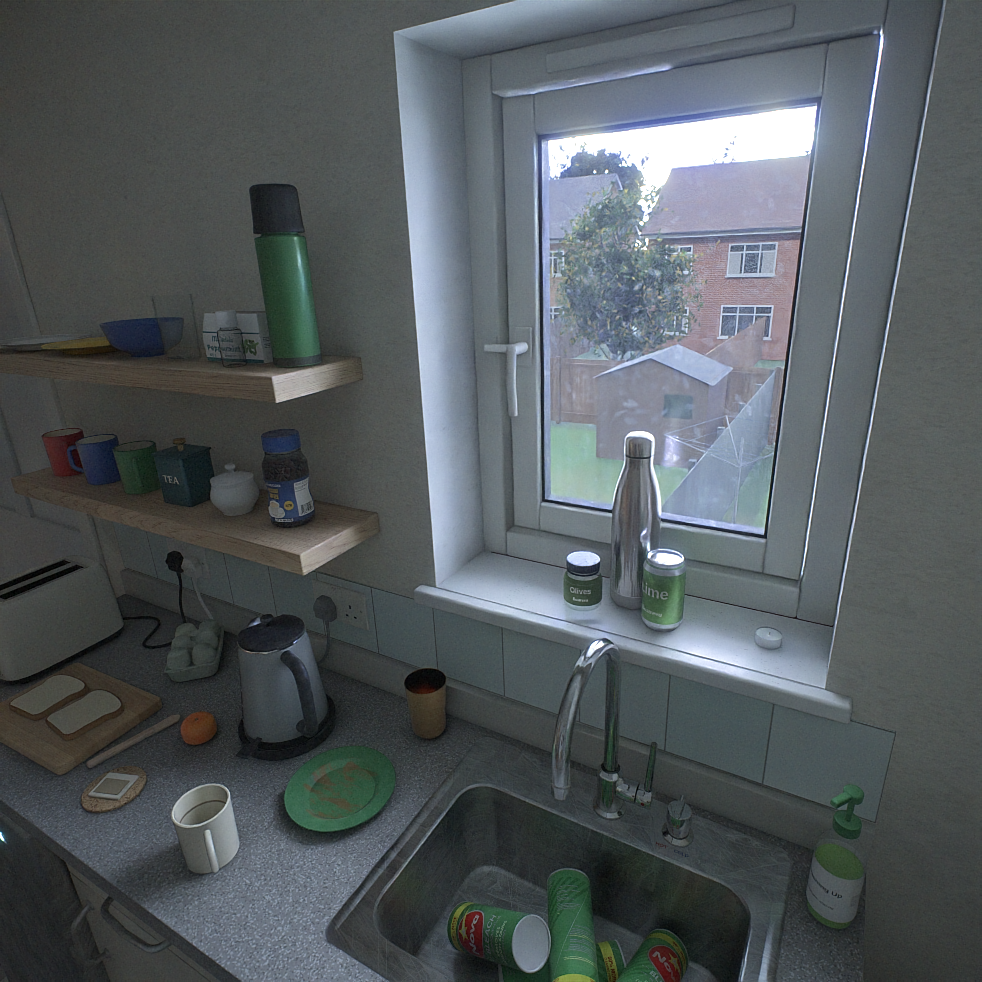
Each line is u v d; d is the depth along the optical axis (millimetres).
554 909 926
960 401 698
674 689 997
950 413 706
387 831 1007
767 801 960
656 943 919
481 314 1149
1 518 2222
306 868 951
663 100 916
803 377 941
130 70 1153
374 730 1224
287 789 1072
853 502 943
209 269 1218
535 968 867
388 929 924
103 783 1106
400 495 1160
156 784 1117
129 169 1239
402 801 1062
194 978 1014
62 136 1307
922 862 890
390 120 929
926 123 638
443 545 1190
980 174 630
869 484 769
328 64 950
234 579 1511
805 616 1033
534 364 1153
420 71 944
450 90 1011
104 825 1038
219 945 849
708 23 831
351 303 1074
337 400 1162
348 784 1094
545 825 1046
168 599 1665
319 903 899
